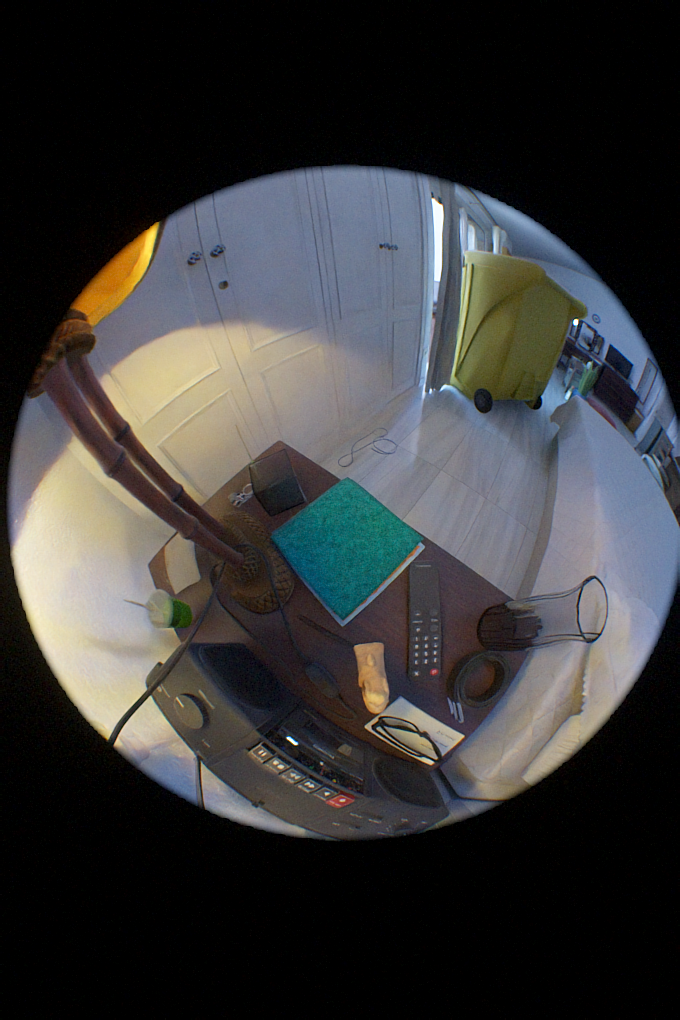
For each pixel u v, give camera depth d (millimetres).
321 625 297
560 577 432
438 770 213
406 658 259
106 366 219
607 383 1516
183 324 334
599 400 1933
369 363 1036
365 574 325
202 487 721
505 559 843
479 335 1070
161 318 269
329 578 325
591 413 658
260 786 60
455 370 1496
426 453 1218
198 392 514
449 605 294
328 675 244
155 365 349
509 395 1284
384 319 881
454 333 1192
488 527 940
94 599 155
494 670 220
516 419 1388
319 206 207
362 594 309
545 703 162
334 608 300
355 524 371
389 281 701
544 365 1005
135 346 262
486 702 174
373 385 1184
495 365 1083
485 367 1186
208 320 383
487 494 1039
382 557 337
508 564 827
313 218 256
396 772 110
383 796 60
